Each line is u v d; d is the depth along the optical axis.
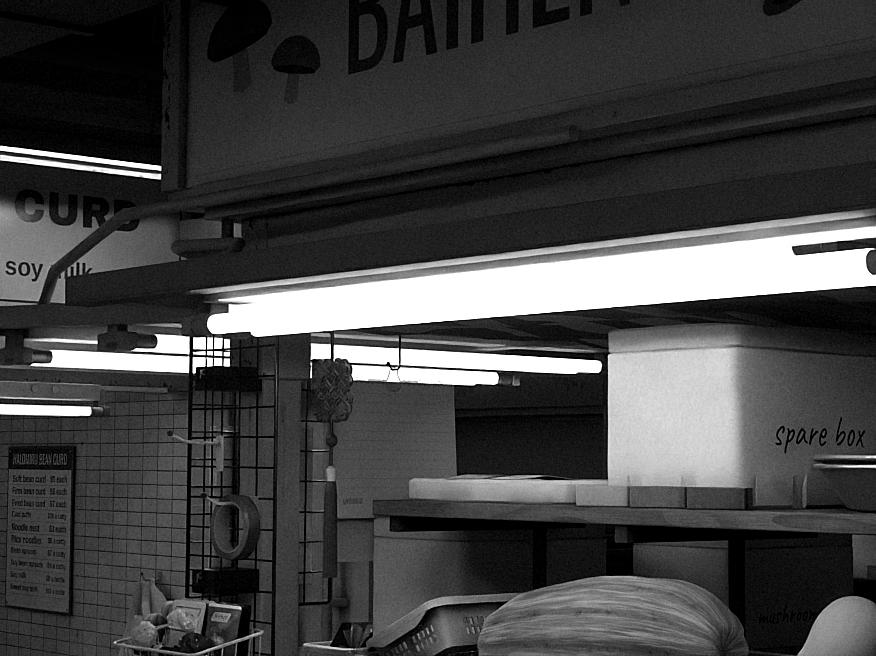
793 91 2.214
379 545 3.331
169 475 6.628
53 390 5.721
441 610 2.752
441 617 2.750
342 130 2.904
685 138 2.423
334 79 2.926
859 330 3.043
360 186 2.930
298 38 3.005
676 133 2.426
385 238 2.314
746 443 2.534
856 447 2.690
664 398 2.622
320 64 2.956
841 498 2.462
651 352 2.647
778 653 2.594
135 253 6.401
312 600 5.953
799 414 2.610
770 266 1.901
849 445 2.679
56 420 7.263
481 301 2.234
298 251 2.451
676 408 2.605
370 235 2.337
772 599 3.462
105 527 6.943
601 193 2.587
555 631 2.536
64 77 6.194
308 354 3.225
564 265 2.185
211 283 2.604
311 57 2.976
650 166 2.519
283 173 2.993
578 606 2.527
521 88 2.596
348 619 5.808
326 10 2.952
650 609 2.447
